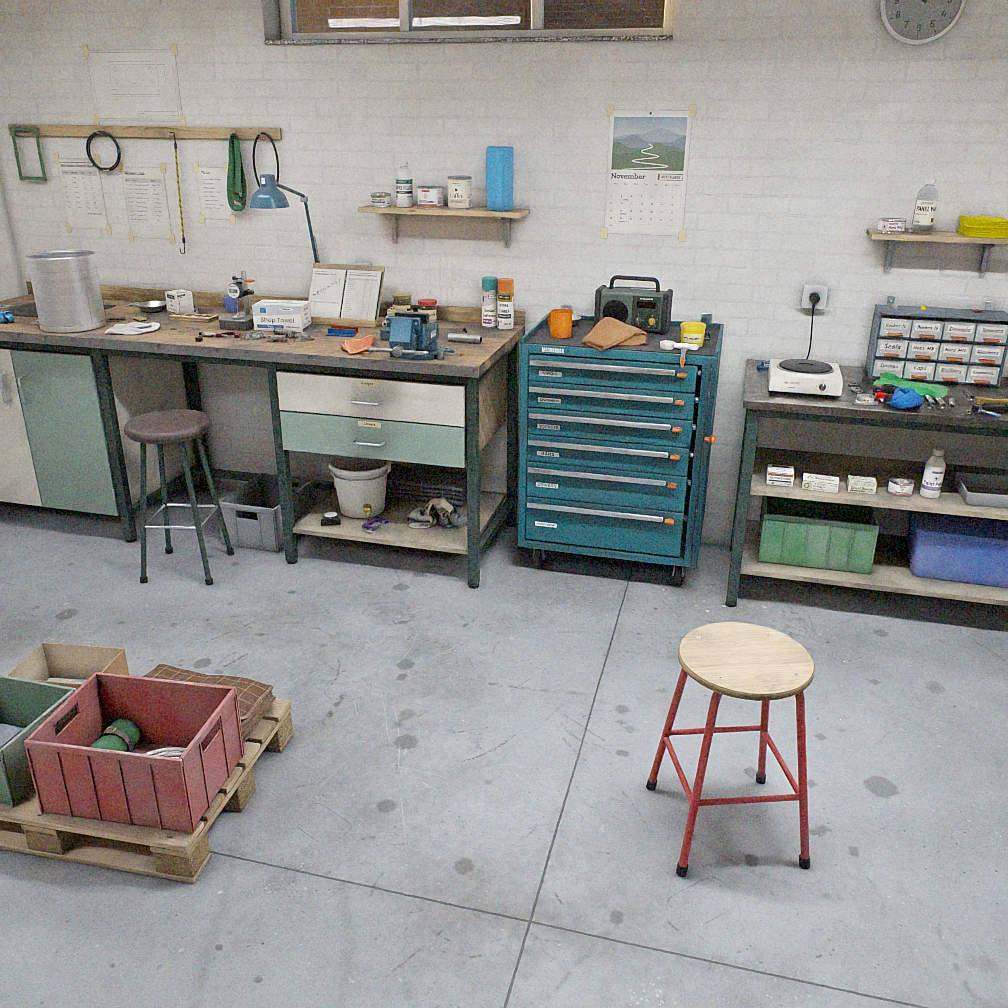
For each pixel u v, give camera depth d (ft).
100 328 12.101
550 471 11.315
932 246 10.846
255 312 11.974
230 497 12.865
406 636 10.673
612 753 8.757
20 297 14.022
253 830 7.795
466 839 7.714
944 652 10.431
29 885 7.229
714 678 6.926
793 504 11.908
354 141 12.127
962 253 10.793
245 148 12.547
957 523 10.910
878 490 10.729
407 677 9.905
